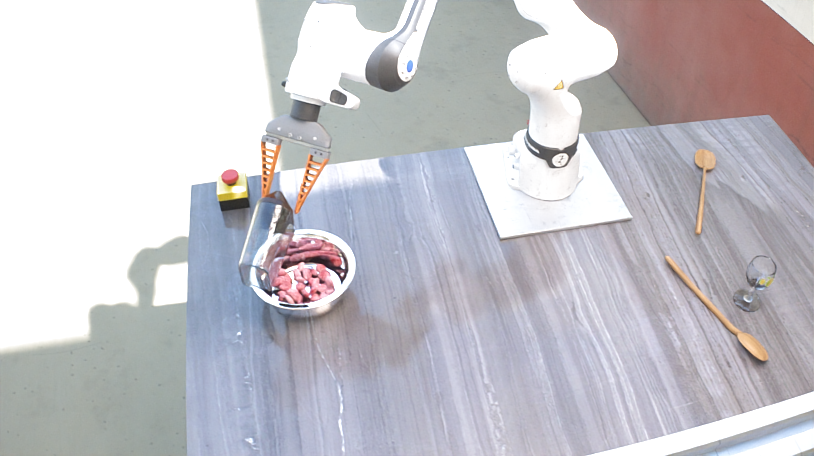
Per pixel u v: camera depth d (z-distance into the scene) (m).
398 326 1.369
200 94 3.404
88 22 4.047
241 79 3.489
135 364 2.272
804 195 1.633
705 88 2.687
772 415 0.296
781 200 1.620
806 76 2.074
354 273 1.369
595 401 1.240
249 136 3.148
